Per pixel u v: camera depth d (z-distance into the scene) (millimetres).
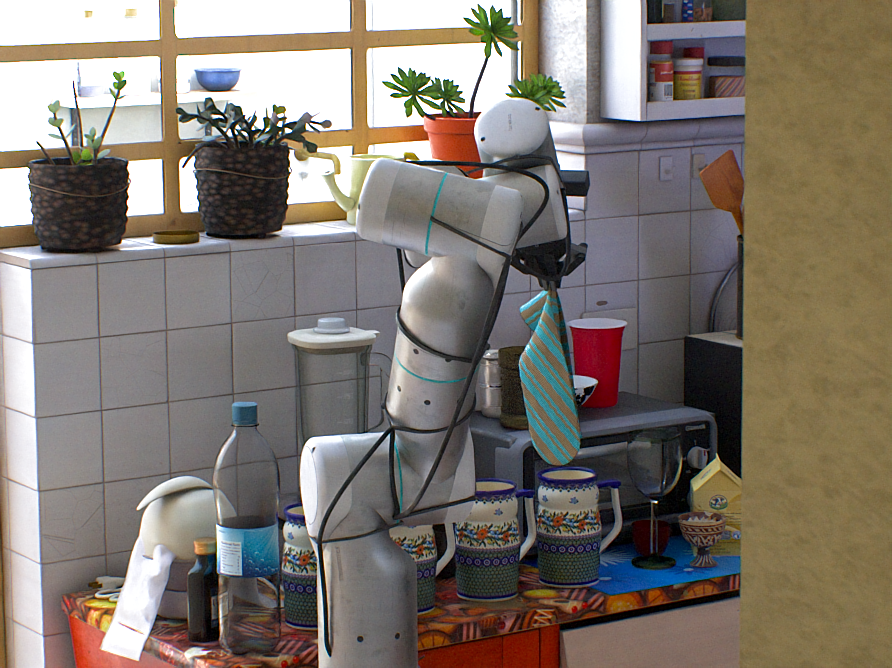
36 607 3885
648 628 3872
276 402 4041
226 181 3956
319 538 3212
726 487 4031
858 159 1050
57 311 3816
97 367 3864
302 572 3636
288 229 4104
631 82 4241
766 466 1116
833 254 1068
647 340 4428
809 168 1075
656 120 4368
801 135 1077
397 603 3251
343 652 3254
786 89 1082
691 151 4427
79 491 3874
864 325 1057
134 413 3907
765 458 1116
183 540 3661
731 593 4147
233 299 3975
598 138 4291
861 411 1064
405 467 3229
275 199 3983
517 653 3762
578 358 4193
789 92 1081
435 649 3682
